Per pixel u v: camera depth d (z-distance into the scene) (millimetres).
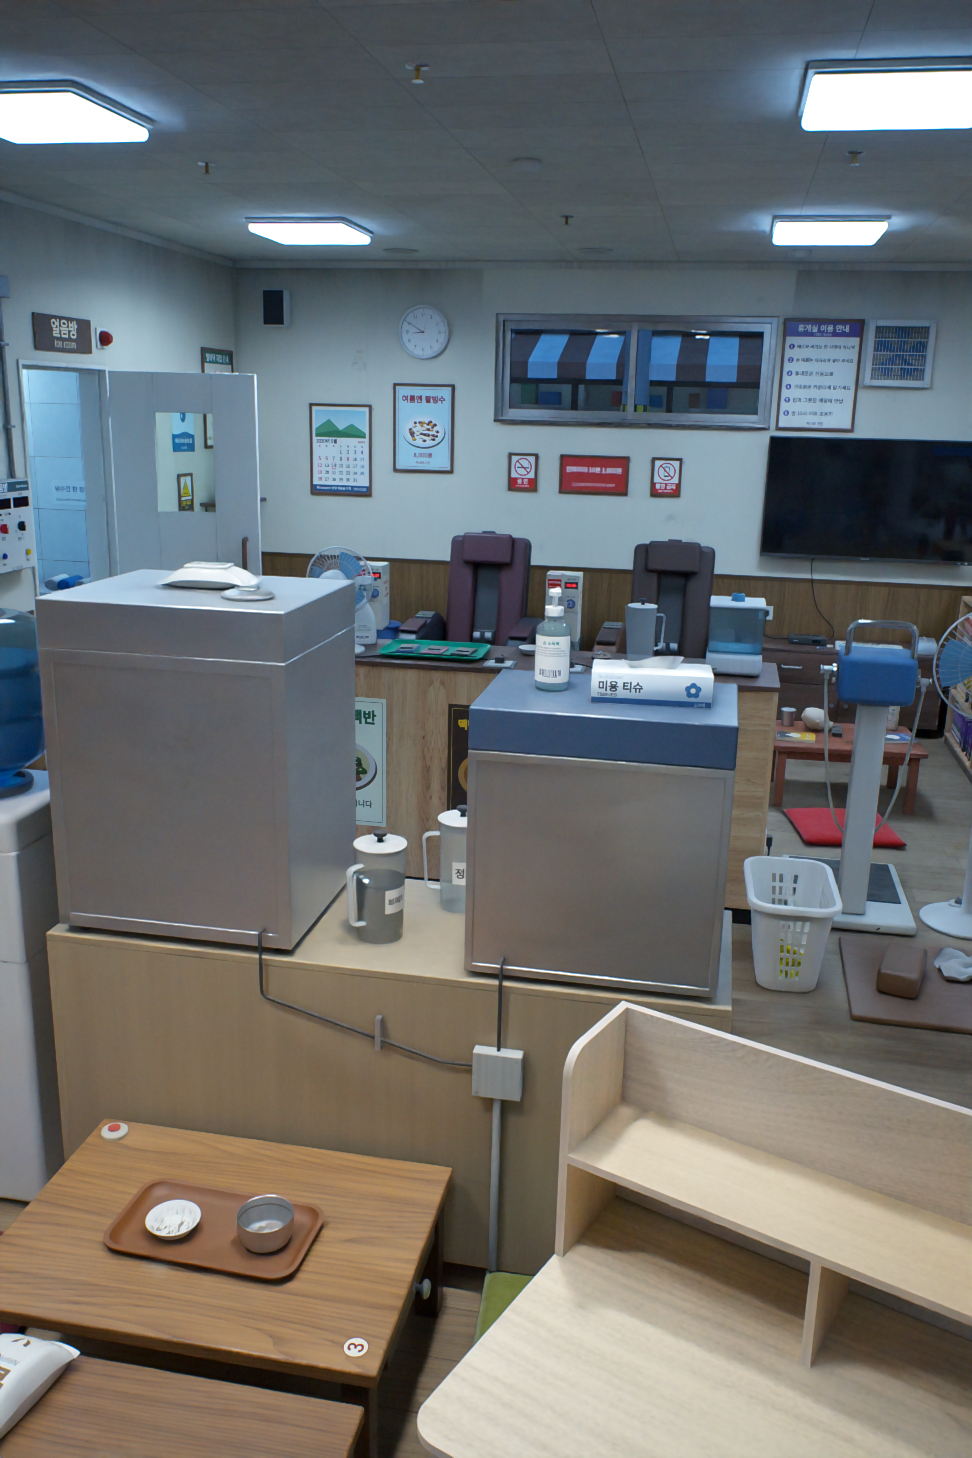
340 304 7445
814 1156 1506
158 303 6574
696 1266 1558
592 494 7447
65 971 2543
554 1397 1347
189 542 6232
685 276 7020
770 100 3350
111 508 6243
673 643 6925
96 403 6092
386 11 2672
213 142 4082
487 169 4428
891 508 7041
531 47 2912
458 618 7096
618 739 2189
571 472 7428
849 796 4315
